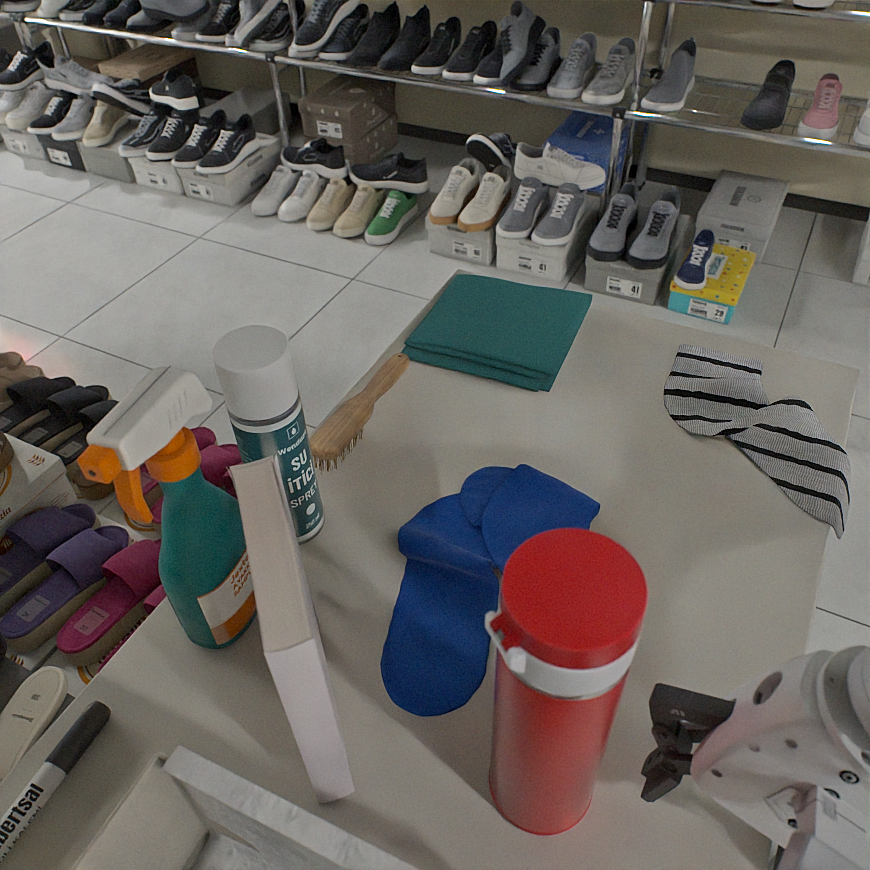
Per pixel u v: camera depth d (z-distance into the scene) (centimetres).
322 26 247.5
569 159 218.4
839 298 216.2
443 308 85.7
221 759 50.9
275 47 260.7
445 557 59.0
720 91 239.4
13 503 127.3
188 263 240.6
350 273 233.5
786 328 206.9
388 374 75.8
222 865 45.8
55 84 288.4
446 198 228.7
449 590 59.7
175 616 59.0
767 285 221.9
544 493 64.9
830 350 199.6
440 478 68.5
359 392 77.4
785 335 204.7
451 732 51.7
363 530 64.5
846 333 204.5
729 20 226.0
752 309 213.7
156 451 44.0
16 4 303.1
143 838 41.1
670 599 58.7
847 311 211.6
